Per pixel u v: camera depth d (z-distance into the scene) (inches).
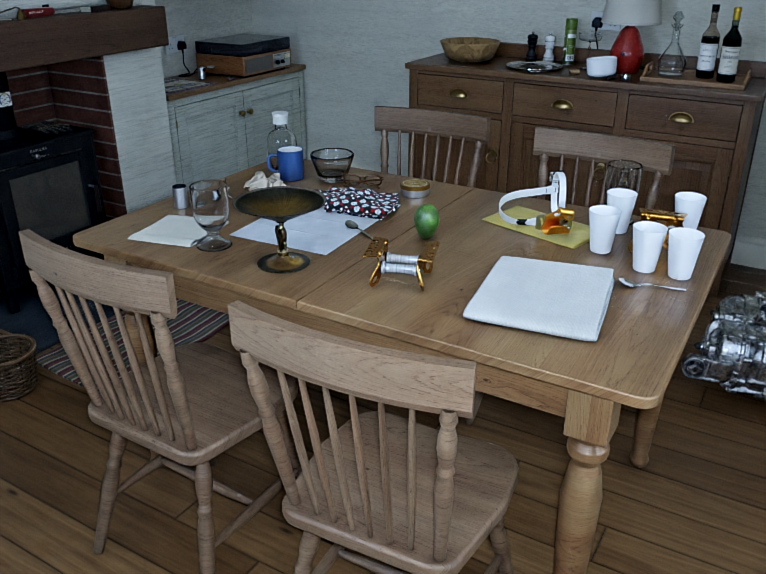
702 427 95.37
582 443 55.31
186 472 77.00
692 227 74.33
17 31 107.09
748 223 139.90
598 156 92.05
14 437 93.72
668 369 52.20
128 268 54.28
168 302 53.77
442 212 82.10
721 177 122.15
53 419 97.22
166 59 161.08
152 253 71.62
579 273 65.11
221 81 156.63
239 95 161.01
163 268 69.65
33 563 74.63
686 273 65.29
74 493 84.18
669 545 76.78
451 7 154.35
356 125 177.41
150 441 64.67
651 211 73.34
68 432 94.66
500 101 137.16
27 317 122.45
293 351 46.20
